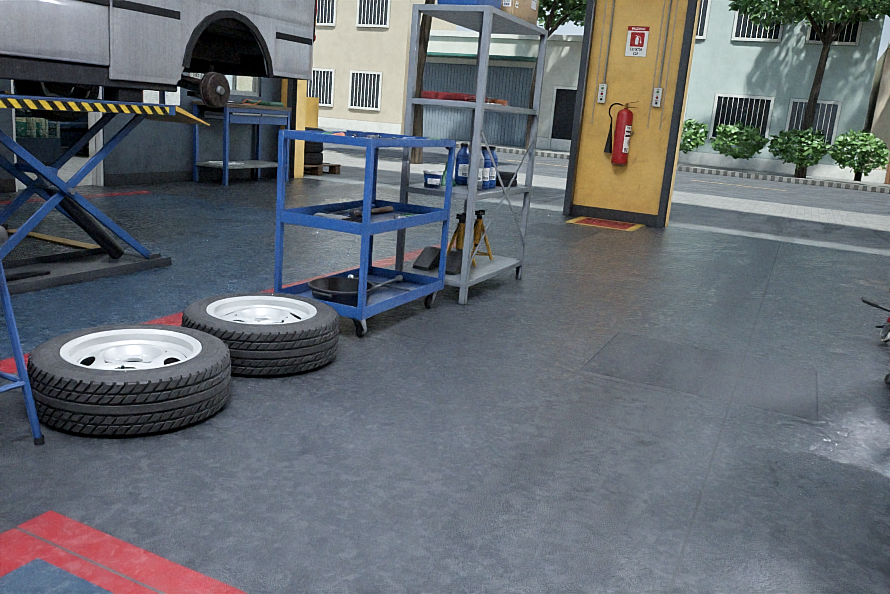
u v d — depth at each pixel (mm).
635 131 7975
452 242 4360
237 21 4697
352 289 3550
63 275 3713
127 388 2106
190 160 8550
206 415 2297
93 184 7576
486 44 3696
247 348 2662
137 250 4222
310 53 5370
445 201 3770
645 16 7725
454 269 4143
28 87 5060
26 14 3418
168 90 4286
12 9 3354
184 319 2783
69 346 2343
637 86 7884
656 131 7884
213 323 2692
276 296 3137
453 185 4237
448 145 3650
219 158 8968
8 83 6454
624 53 7879
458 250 4397
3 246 3516
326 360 2863
